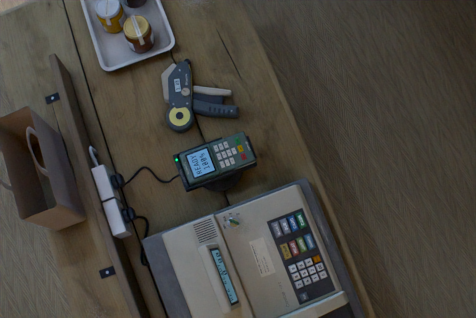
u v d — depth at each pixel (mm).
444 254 2262
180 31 1467
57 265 1315
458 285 2232
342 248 1345
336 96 2410
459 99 2426
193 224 1169
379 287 2225
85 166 1242
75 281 1307
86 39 1456
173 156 1289
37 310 2162
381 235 2275
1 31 1457
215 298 1135
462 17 2527
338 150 2354
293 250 1182
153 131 1400
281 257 1187
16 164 1208
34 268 2202
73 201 1272
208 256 1098
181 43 1459
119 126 1401
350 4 2520
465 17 2528
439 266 2250
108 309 1295
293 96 2405
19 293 2175
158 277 1213
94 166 1323
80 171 1371
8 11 1473
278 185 1377
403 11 2522
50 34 1457
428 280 2235
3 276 2189
